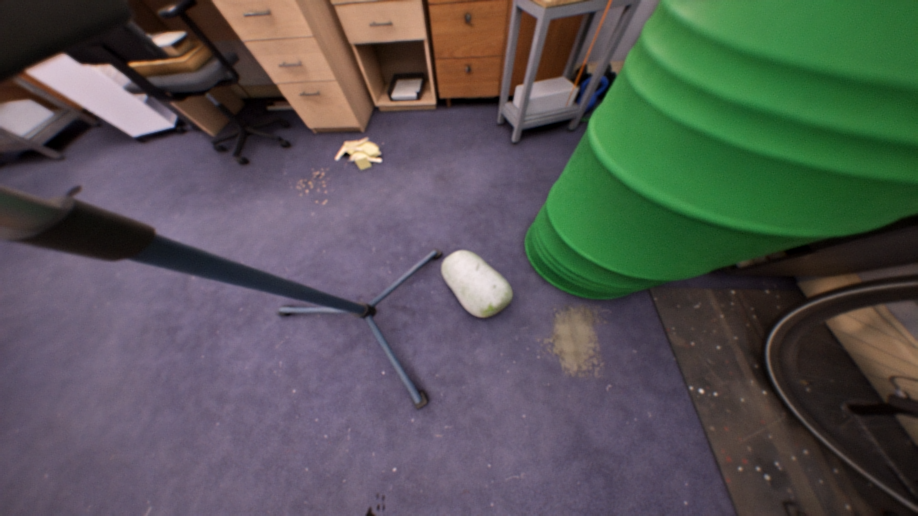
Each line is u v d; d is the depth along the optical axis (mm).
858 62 188
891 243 522
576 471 632
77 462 710
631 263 547
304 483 653
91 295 1009
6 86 1540
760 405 676
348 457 676
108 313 960
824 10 186
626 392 715
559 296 881
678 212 371
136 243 208
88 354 878
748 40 224
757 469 610
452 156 1335
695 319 806
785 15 201
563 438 669
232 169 1398
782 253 789
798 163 251
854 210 276
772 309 808
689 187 338
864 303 529
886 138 207
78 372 846
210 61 1114
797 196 279
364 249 1044
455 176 1249
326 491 642
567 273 766
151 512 642
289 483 655
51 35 98
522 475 634
